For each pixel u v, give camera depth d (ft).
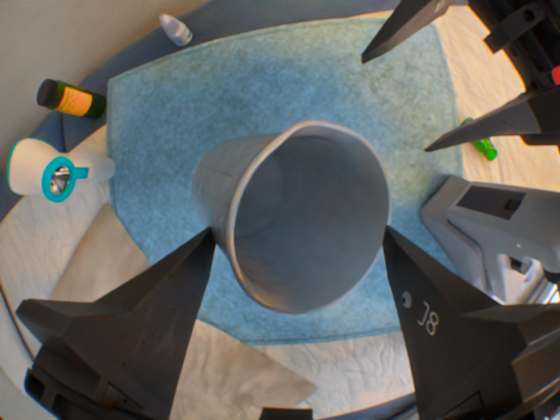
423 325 0.233
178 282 0.274
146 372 0.205
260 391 0.899
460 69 0.723
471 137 0.291
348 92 0.774
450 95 0.735
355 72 0.765
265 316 0.872
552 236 0.258
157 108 0.841
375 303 0.830
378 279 0.822
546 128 0.223
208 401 0.935
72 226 0.942
